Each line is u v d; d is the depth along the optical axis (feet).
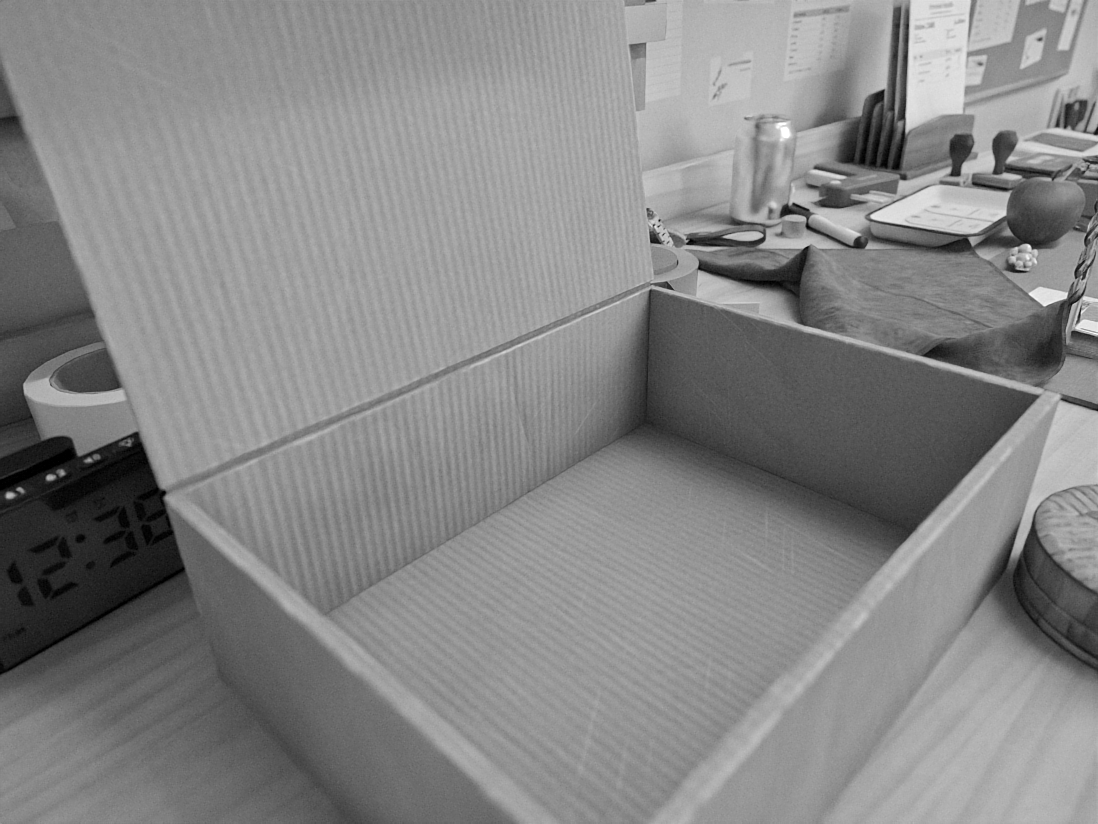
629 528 1.399
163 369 0.962
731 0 3.135
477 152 1.234
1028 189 2.579
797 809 0.814
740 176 2.945
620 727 1.033
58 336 1.853
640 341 1.611
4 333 1.819
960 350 1.902
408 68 1.128
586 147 1.395
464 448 1.341
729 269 2.520
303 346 1.083
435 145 1.179
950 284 2.350
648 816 0.923
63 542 1.164
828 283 2.194
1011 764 0.982
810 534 1.366
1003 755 0.993
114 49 0.875
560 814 0.930
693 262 2.160
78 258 0.882
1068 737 1.013
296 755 0.992
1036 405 1.110
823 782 0.858
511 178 1.289
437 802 0.700
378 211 1.131
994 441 1.209
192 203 0.955
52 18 0.832
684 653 1.139
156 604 1.293
